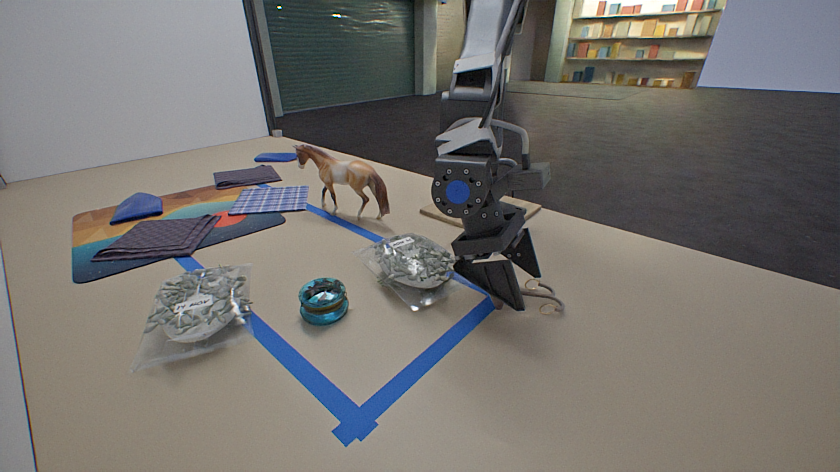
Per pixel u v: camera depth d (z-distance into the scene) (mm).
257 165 1122
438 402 370
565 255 627
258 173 1017
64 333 463
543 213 785
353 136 4881
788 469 309
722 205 2698
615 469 310
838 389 380
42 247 665
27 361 422
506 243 440
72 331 466
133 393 382
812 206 2670
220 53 1271
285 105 6591
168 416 358
